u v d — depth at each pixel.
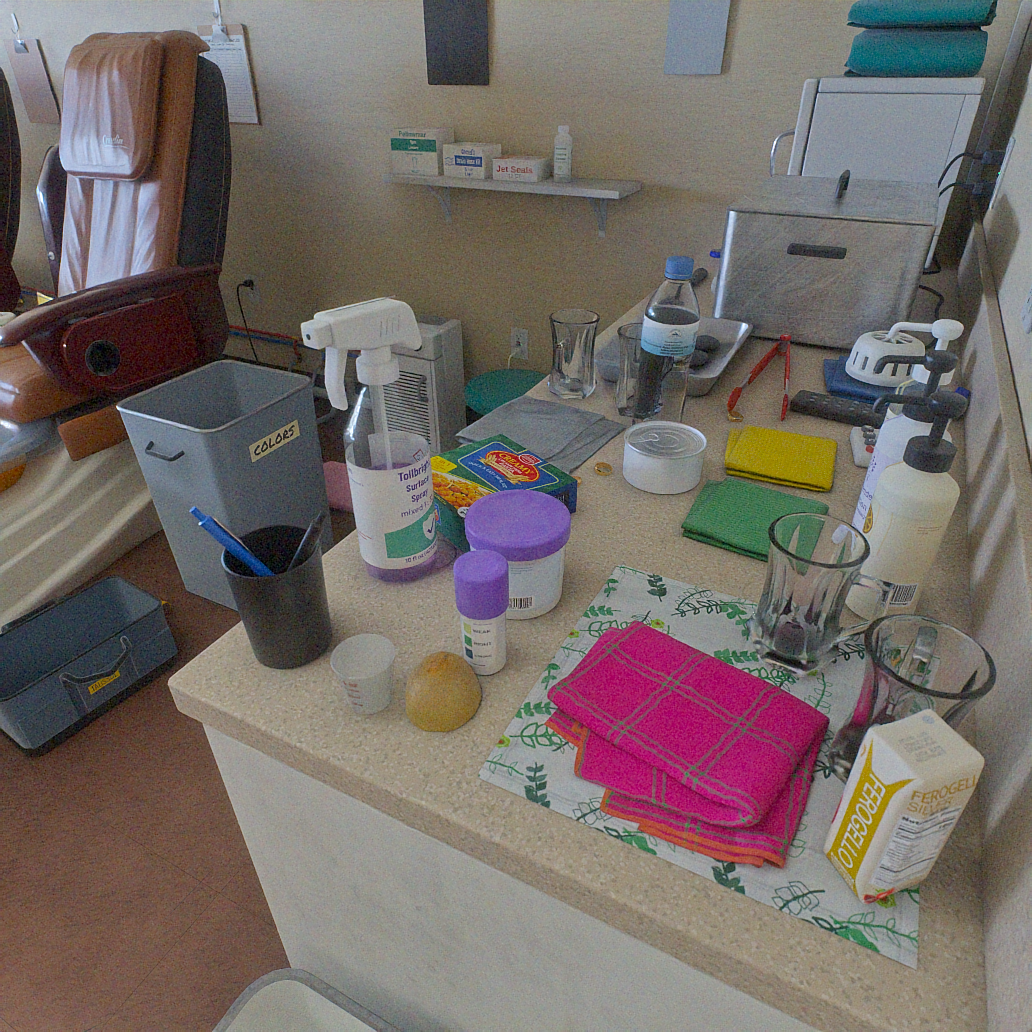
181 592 2.032
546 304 2.488
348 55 2.376
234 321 3.251
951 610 0.583
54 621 1.699
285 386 1.923
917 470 0.511
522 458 0.730
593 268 2.345
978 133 1.732
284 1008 0.655
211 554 1.860
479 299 2.602
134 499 2.153
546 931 0.439
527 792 0.440
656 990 0.413
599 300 2.390
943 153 1.380
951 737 0.343
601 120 2.112
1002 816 0.386
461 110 2.291
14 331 1.693
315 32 2.390
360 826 0.489
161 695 1.702
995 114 1.667
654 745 0.447
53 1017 1.130
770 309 1.105
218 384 1.993
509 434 0.852
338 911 0.588
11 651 1.633
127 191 2.108
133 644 1.658
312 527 0.484
